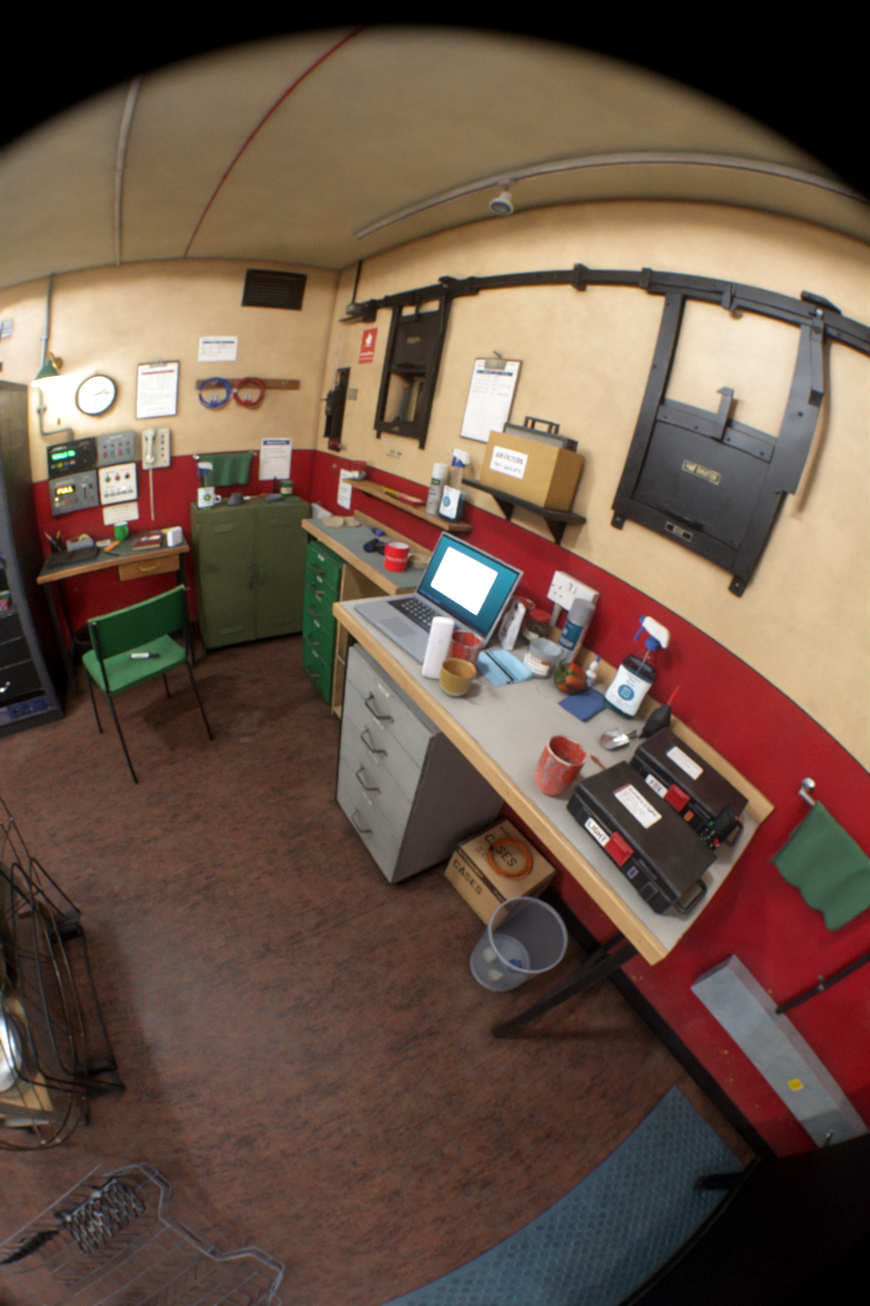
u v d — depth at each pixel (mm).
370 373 1621
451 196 618
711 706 886
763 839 807
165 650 1690
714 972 909
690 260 427
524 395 1045
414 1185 766
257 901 1429
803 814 705
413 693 1004
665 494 814
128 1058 896
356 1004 1210
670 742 864
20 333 871
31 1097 564
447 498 1370
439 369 1279
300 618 2688
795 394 432
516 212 669
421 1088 1019
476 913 1528
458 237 892
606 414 863
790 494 564
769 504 601
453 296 1065
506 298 912
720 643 827
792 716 704
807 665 649
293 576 2467
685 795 754
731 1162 679
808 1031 640
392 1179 777
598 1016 1233
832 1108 443
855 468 406
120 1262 314
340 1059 1062
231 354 1626
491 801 1512
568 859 702
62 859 1342
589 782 727
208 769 1847
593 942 1391
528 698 1027
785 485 531
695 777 784
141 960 1158
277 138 285
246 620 2484
